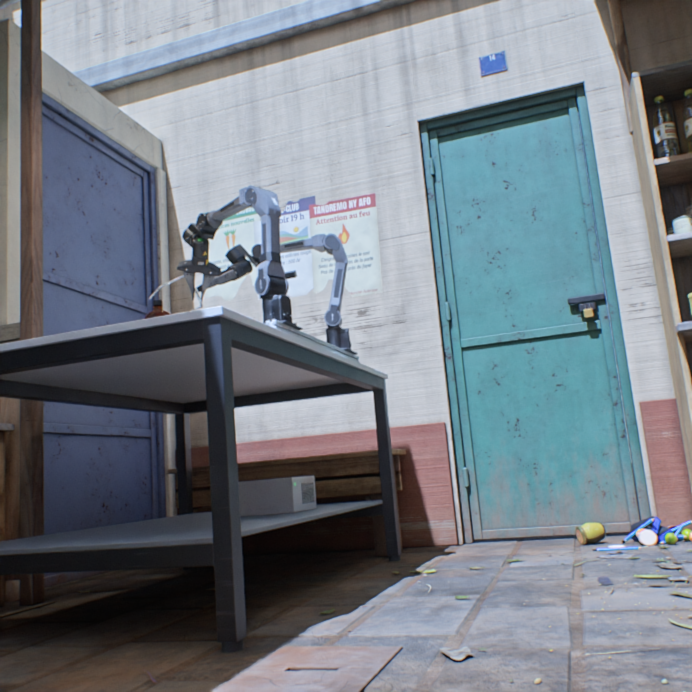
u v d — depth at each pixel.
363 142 3.581
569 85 3.290
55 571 1.654
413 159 3.479
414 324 3.355
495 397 3.242
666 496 2.889
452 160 3.476
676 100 3.083
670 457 2.905
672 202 3.030
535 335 3.214
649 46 3.189
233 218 3.759
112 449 3.257
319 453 3.394
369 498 2.977
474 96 3.424
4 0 3.003
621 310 3.064
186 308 3.776
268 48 3.848
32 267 2.545
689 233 2.716
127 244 3.593
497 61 3.407
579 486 3.071
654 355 2.995
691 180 2.995
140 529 2.131
